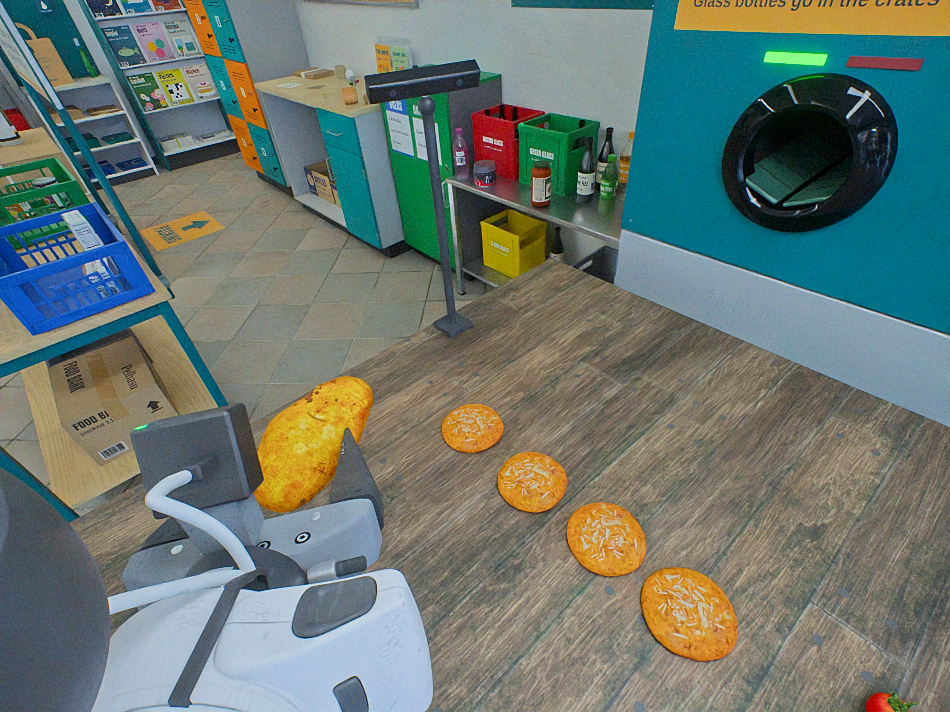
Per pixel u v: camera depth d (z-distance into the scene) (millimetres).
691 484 685
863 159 773
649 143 1043
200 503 218
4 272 1403
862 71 747
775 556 601
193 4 3507
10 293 1230
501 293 1091
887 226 812
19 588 81
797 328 998
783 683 504
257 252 3328
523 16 2097
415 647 194
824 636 534
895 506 641
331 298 2815
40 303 1277
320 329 2587
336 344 2476
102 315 1368
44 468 1987
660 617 540
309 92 2950
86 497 1614
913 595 560
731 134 904
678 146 1001
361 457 328
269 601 189
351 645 180
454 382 879
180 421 215
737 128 890
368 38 2959
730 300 1077
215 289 2984
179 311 2820
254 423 836
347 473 307
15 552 83
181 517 180
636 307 1014
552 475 688
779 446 724
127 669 164
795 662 517
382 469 742
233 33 3243
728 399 801
